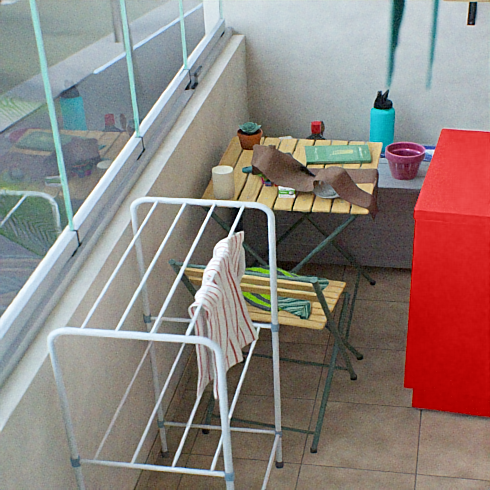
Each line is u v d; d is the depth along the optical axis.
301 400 3.450
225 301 2.308
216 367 2.328
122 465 2.360
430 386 3.297
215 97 3.655
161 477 3.146
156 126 3.184
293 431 3.314
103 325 2.607
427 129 4.205
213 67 3.770
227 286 2.393
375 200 3.348
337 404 3.426
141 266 2.774
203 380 2.381
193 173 3.424
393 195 3.900
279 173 3.367
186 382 3.536
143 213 2.879
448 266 3.000
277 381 2.950
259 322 3.861
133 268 2.827
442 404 3.331
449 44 3.969
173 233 3.228
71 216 2.530
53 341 2.155
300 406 3.423
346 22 3.983
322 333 3.786
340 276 4.128
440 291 3.061
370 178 3.441
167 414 3.308
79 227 2.572
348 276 4.127
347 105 4.198
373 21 3.963
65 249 2.486
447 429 3.299
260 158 3.366
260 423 3.275
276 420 3.047
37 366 2.200
